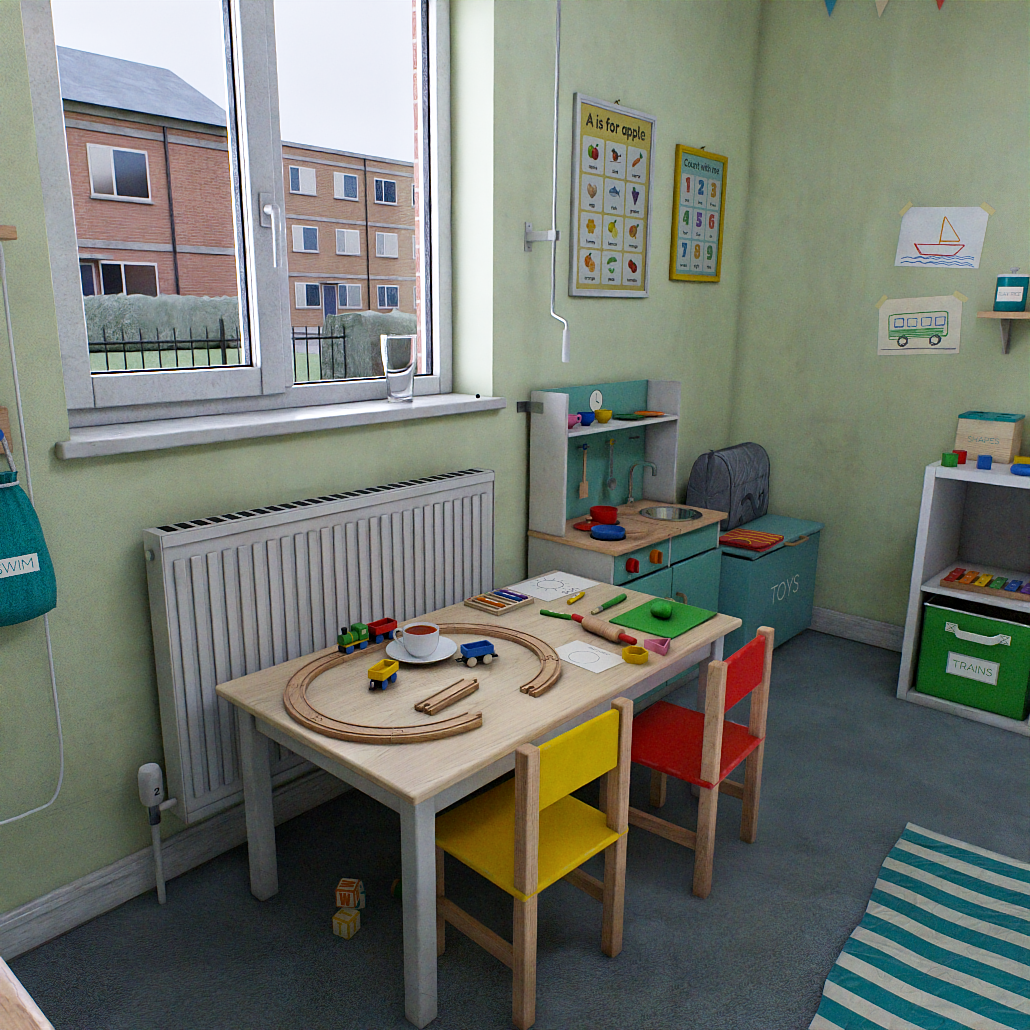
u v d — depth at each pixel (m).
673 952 1.648
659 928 1.711
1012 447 2.595
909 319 2.891
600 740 1.482
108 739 1.693
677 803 2.142
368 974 1.585
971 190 2.706
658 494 2.903
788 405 3.224
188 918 1.724
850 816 2.096
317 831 2.012
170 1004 1.513
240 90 1.821
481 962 1.617
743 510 3.092
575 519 2.657
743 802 1.970
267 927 1.701
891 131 2.828
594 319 2.627
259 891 1.768
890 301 2.921
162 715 1.722
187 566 1.650
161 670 1.689
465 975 1.586
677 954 1.643
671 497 2.871
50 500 1.537
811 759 2.358
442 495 2.130
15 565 1.431
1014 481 2.407
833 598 3.239
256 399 1.979
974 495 2.830
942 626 2.624
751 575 2.801
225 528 1.692
